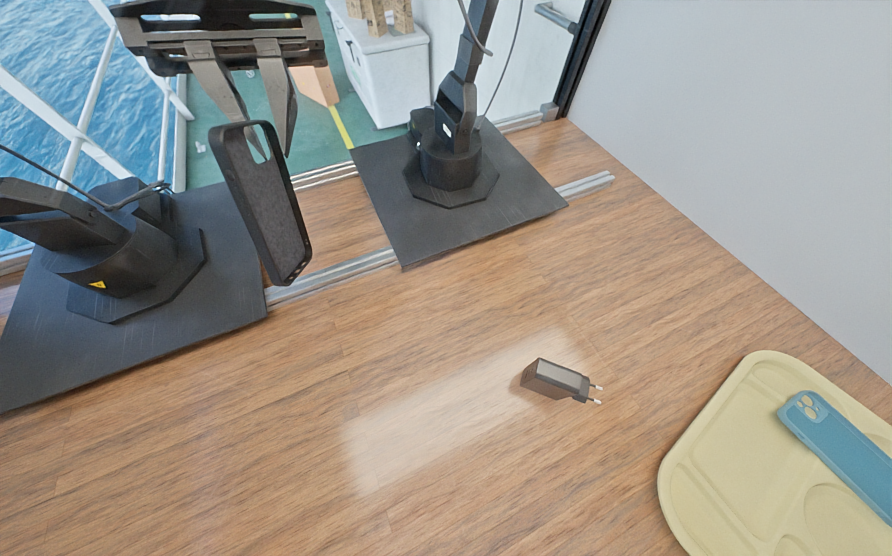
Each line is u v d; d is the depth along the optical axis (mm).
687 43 493
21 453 370
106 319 420
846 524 337
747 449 376
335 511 342
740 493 351
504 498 350
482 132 688
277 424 390
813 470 352
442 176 539
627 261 536
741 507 344
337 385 417
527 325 468
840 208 405
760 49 419
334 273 482
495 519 339
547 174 664
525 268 527
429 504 346
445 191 567
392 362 435
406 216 543
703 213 567
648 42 545
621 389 417
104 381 417
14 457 368
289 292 463
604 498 350
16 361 396
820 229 430
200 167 2042
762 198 477
